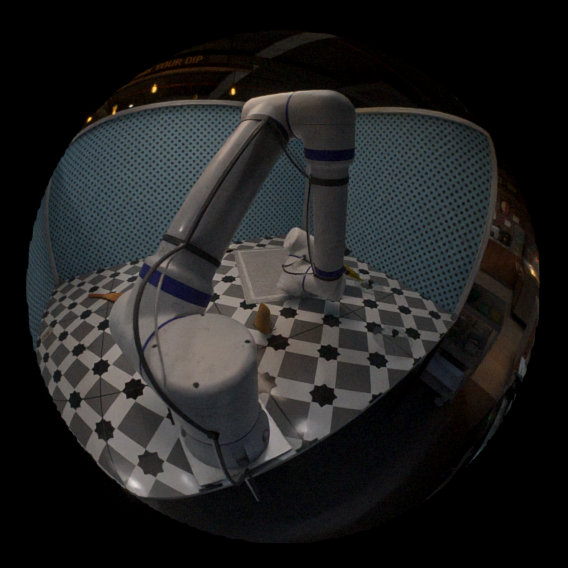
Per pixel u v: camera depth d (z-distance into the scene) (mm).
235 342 292
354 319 831
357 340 729
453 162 682
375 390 549
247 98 3511
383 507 687
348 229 1373
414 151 834
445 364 1447
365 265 1292
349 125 396
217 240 396
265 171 439
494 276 3739
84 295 821
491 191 548
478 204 648
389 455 1040
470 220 707
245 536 524
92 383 452
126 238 1091
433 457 938
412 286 1065
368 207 1192
